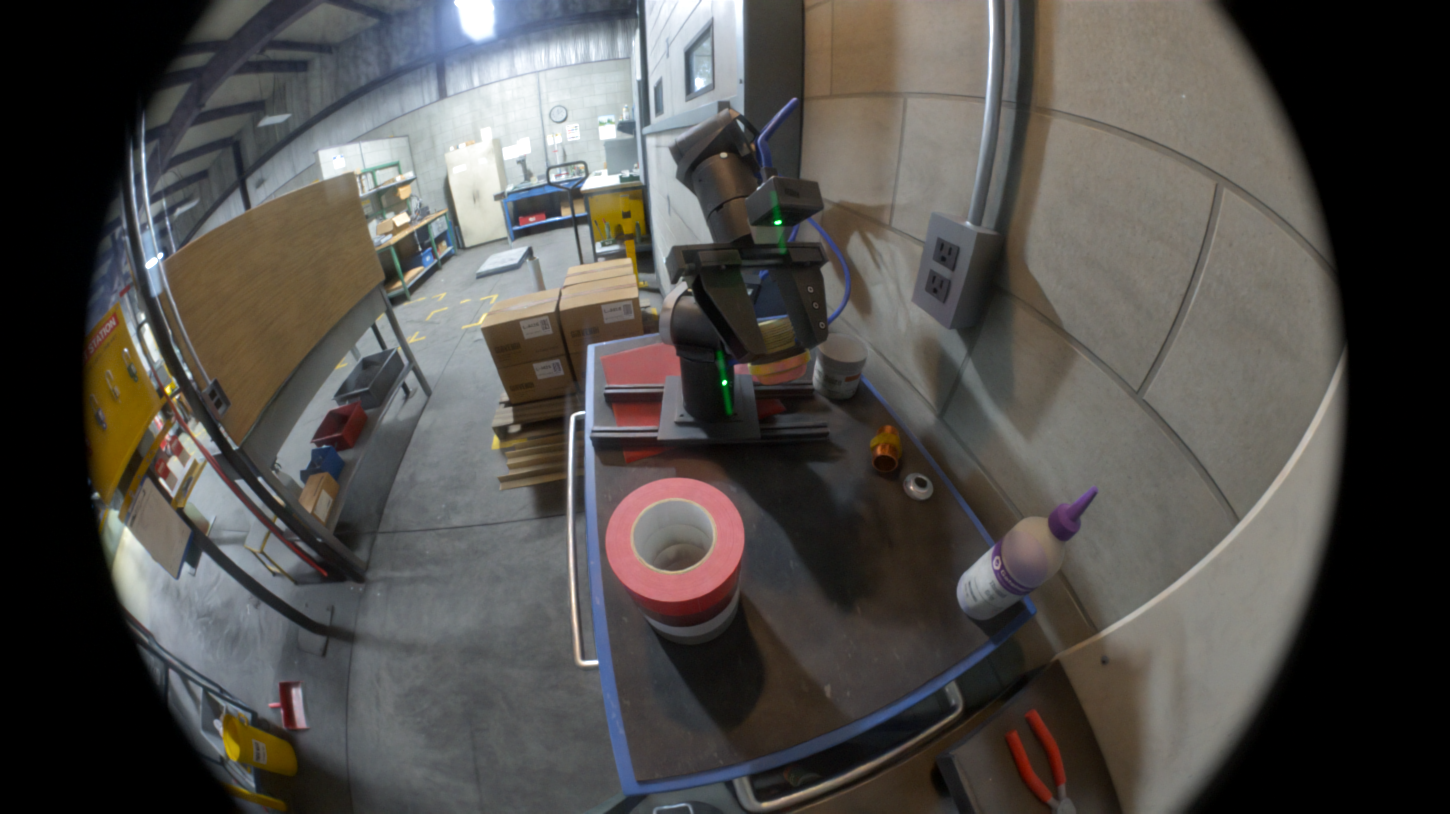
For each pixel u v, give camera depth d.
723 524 0.231
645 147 2.579
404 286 3.455
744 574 0.332
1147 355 0.153
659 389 0.526
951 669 0.229
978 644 0.239
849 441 0.466
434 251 4.266
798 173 0.689
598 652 0.268
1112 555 0.182
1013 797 0.103
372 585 1.015
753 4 0.429
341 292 1.164
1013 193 0.257
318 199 0.885
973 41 0.209
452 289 3.699
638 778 0.175
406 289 3.492
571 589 0.359
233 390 0.476
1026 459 0.305
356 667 0.694
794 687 0.241
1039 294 0.262
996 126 0.230
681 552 0.300
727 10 0.605
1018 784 0.113
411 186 4.267
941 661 0.236
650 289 3.215
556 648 0.993
